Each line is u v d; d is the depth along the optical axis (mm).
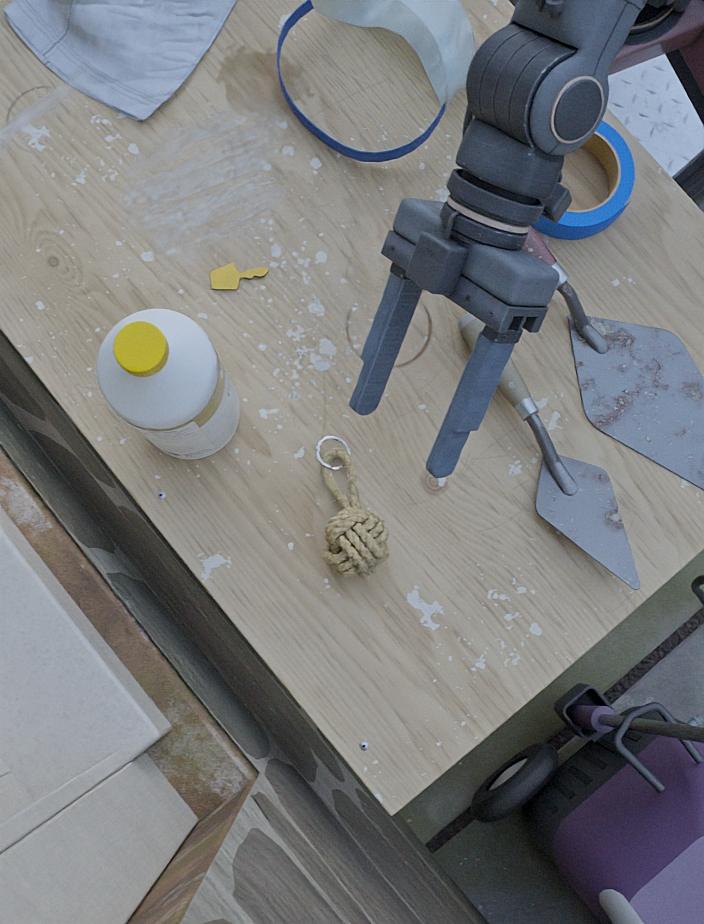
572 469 946
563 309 975
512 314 767
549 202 841
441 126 998
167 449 897
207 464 956
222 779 881
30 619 839
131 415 767
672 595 1675
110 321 973
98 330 972
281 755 1049
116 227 985
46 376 966
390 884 1048
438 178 991
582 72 715
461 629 937
